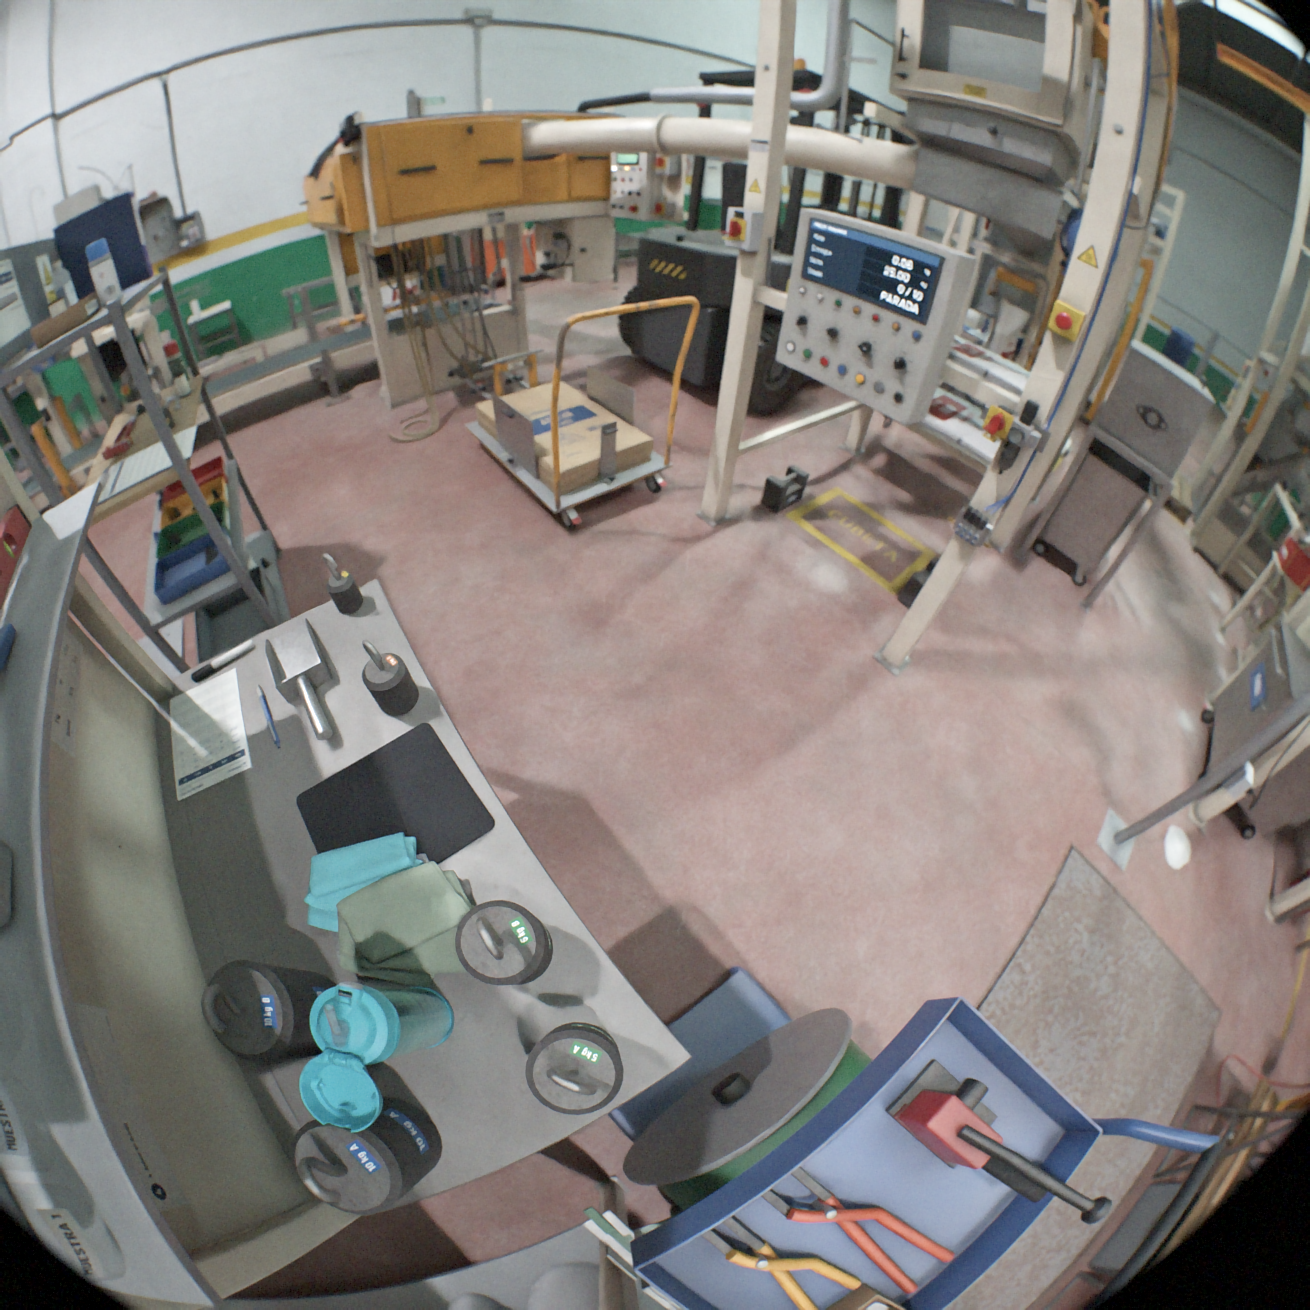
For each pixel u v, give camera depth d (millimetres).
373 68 3062
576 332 3961
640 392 3116
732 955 1042
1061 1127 199
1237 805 1002
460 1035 409
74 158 1790
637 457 2225
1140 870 984
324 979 418
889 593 1919
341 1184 188
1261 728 826
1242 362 5541
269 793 596
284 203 3571
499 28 3332
